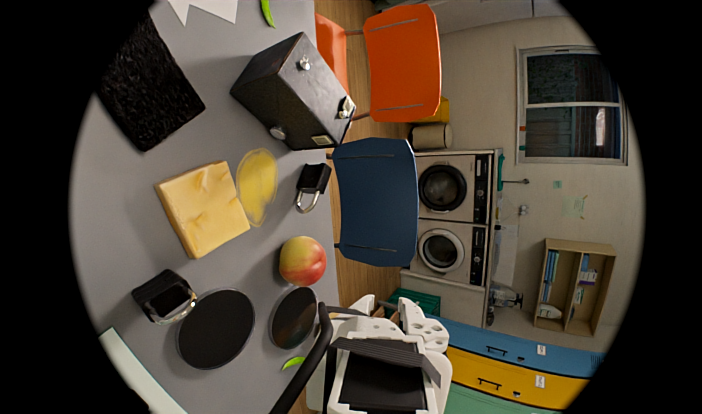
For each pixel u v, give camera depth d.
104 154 0.223
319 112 0.337
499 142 2.462
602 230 2.084
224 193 0.321
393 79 0.921
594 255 2.154
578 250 2.036
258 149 0.384
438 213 2.388
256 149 0.381
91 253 0.217
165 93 0.249
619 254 2.016
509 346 1.622
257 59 0.338
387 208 0.787
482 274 2.273
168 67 0.247
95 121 0.210
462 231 2.296
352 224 0.851
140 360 0.256
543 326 2.348
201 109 0.284
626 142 1.831
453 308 2.489
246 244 0.379
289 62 0.287
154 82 0.238
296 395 0.073
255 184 0.384
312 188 0.428
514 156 2.412
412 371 0.076
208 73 0.308
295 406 1.520
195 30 0.284
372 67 0.943
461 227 2.293
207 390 0.330
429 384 0.071
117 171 0.236
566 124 3.252
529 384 1.298
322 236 0.523
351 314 0.150
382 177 0.765
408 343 0.091
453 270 2.397
